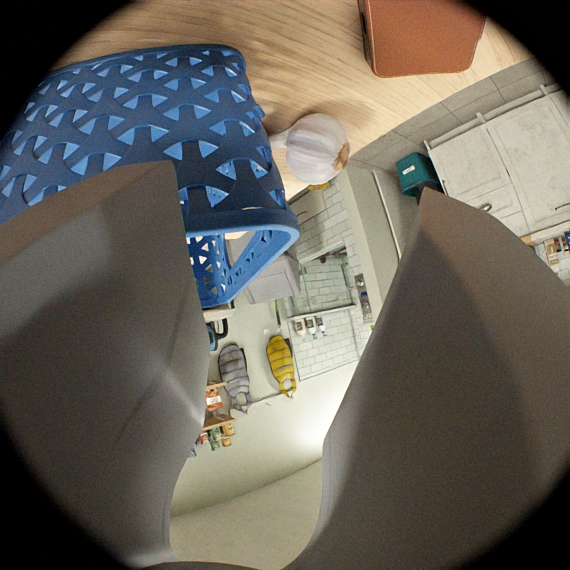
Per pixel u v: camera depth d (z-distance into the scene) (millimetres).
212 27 103
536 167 1240
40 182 73
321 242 2426
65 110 81
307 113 203
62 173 77
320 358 2998
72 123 81
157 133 173
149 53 102
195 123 101
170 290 55
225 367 2337
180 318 62
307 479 2315
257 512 1825
